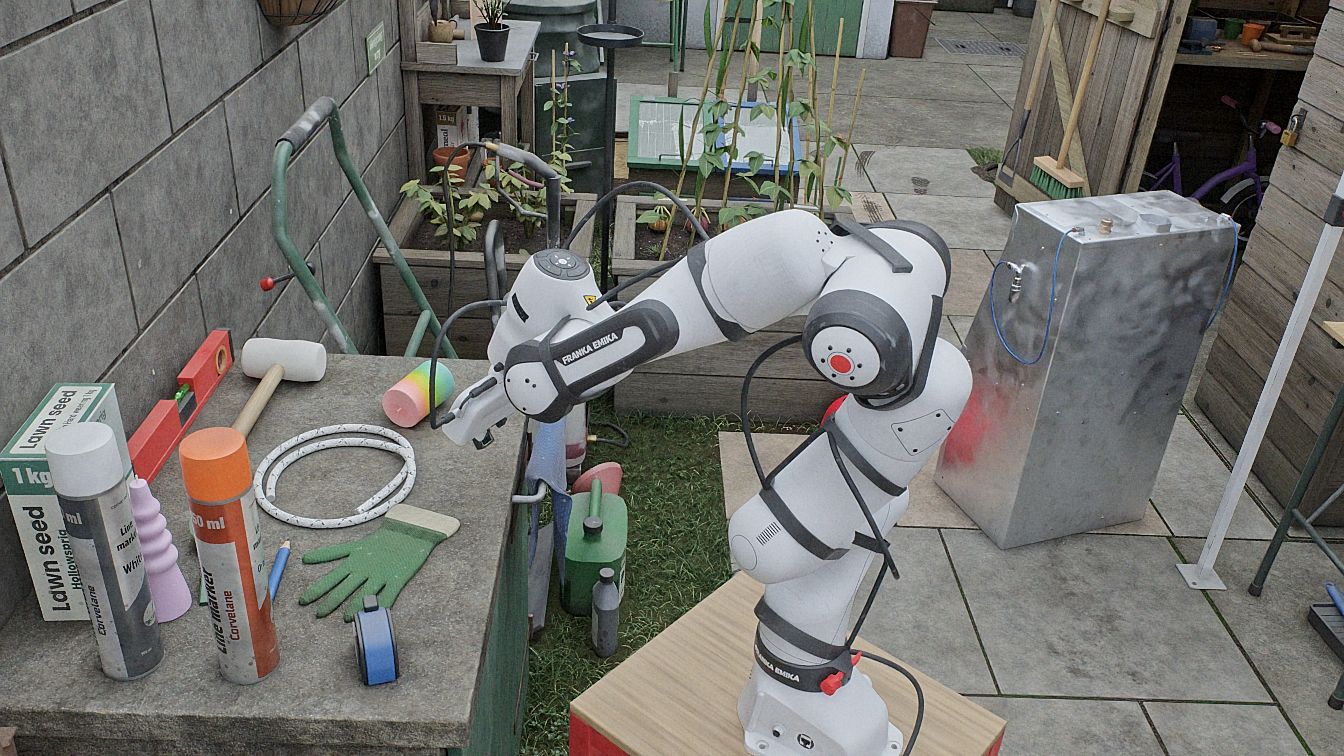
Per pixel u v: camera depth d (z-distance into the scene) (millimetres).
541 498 1576
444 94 3328
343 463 1588
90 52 1416
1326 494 2836
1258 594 2634
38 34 1299
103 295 1481
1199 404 3400
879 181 5121
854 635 1394
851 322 1005
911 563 2670
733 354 3081
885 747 1424
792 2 2699
